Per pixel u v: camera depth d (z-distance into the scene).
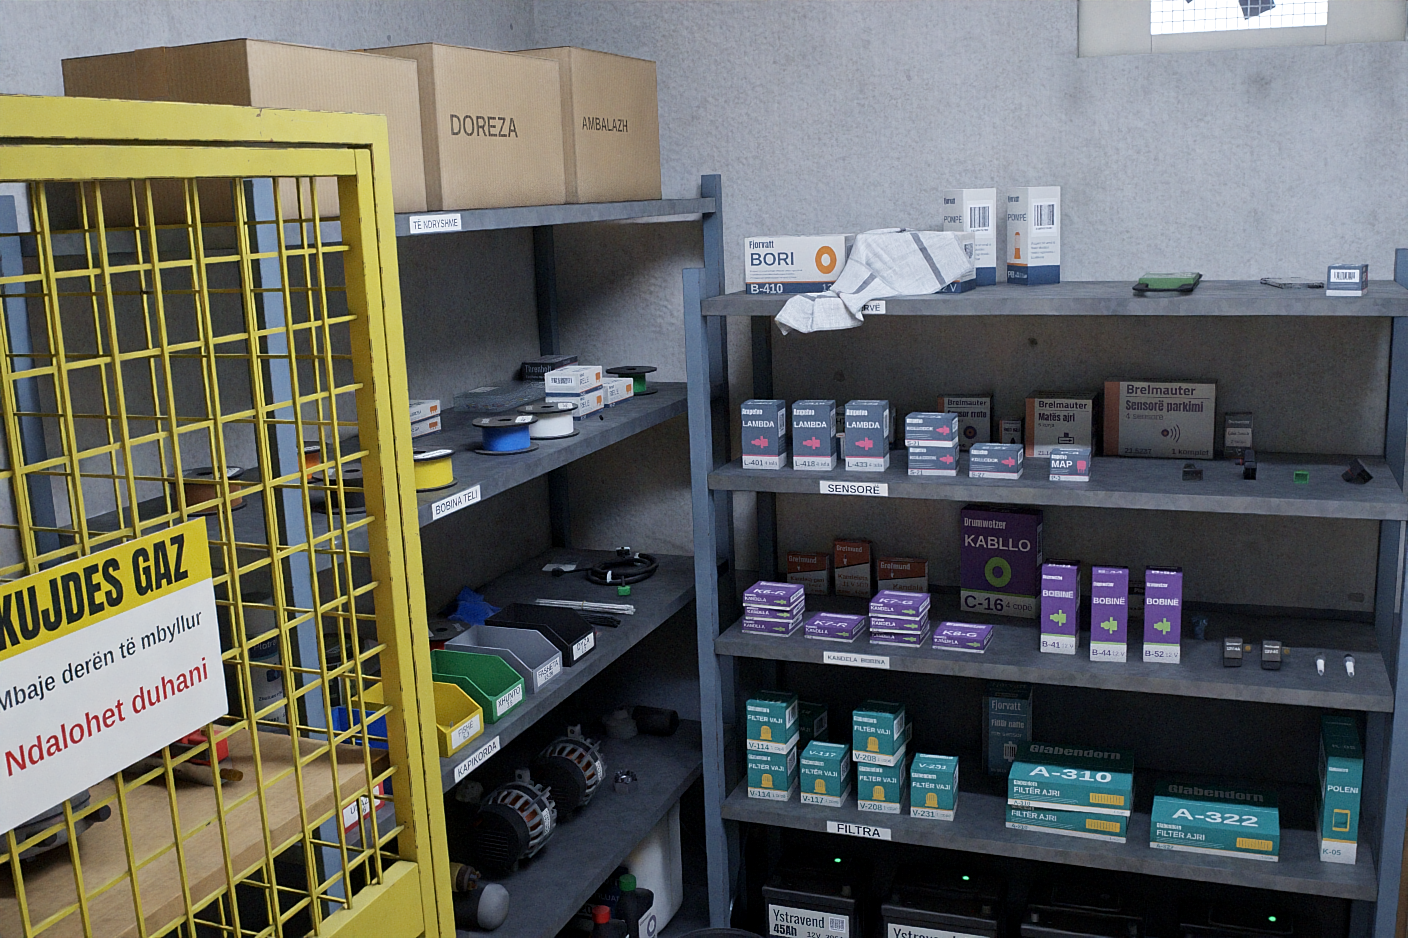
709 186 2.874
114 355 0.995
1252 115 2.532
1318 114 2.490
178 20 1.995
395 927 1.353
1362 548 2.615
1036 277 2.621
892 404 2.903
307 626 1.632
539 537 3.141
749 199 2.926
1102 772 2.590
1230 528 2.699
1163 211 2.625
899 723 2.695
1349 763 2.371
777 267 2.623
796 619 2.734
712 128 2.923
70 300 1.829
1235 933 2.590
